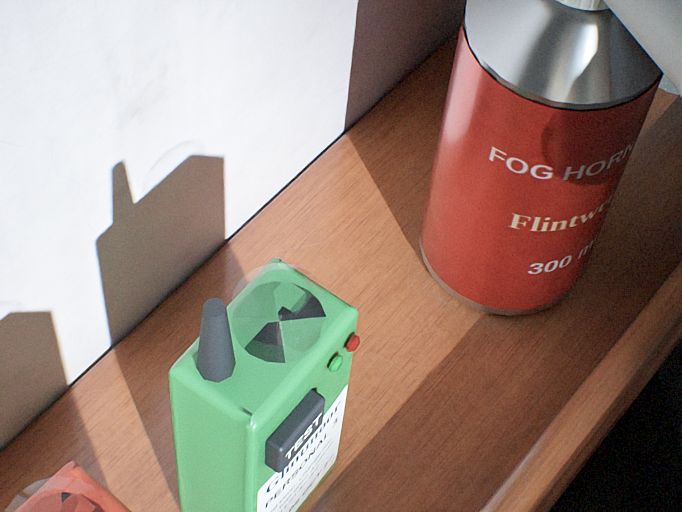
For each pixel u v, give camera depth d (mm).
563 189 425
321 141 528
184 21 388
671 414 606
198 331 481
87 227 412
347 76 512
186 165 443
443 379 477
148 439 455
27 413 453
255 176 495
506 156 417
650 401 630
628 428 664
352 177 526
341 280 498
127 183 417
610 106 393
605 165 421
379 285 498
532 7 387
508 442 464
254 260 500
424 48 563
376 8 497
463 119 423
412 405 470
